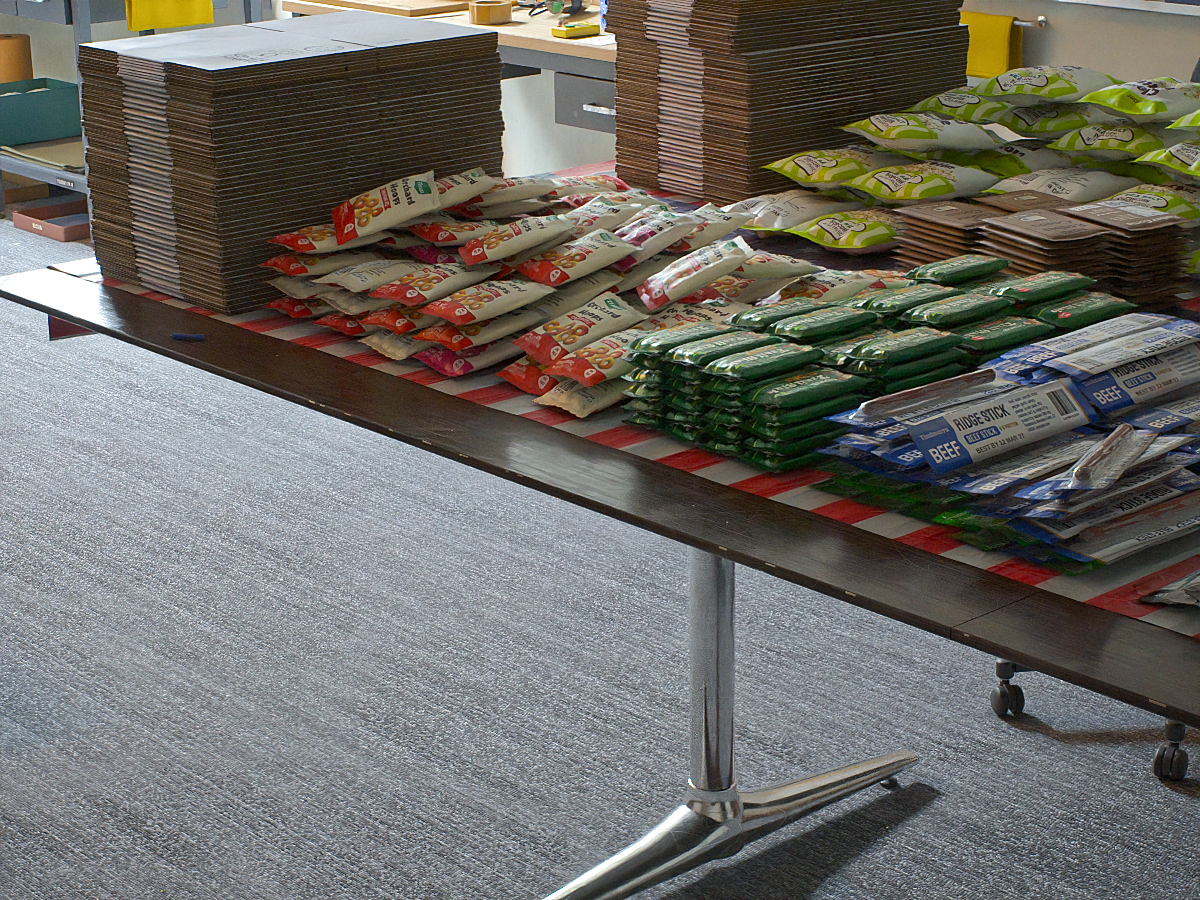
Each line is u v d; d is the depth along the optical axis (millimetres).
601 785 3759
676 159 3624
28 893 3450
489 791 3745
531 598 4530
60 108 7996
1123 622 1977
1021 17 5374
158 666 4243
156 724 4006
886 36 3611
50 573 4698
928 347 2449
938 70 3703
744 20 3434
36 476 5278
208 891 3448
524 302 2710
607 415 2553
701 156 3578
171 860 3541
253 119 2943
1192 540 2159
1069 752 3848
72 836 3619
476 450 2446
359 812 3682
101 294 3101
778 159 3526
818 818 3639
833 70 3553
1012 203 3084
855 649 4269
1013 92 3388
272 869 3509
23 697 4122
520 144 6815
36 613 4496
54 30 8688
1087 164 3391
